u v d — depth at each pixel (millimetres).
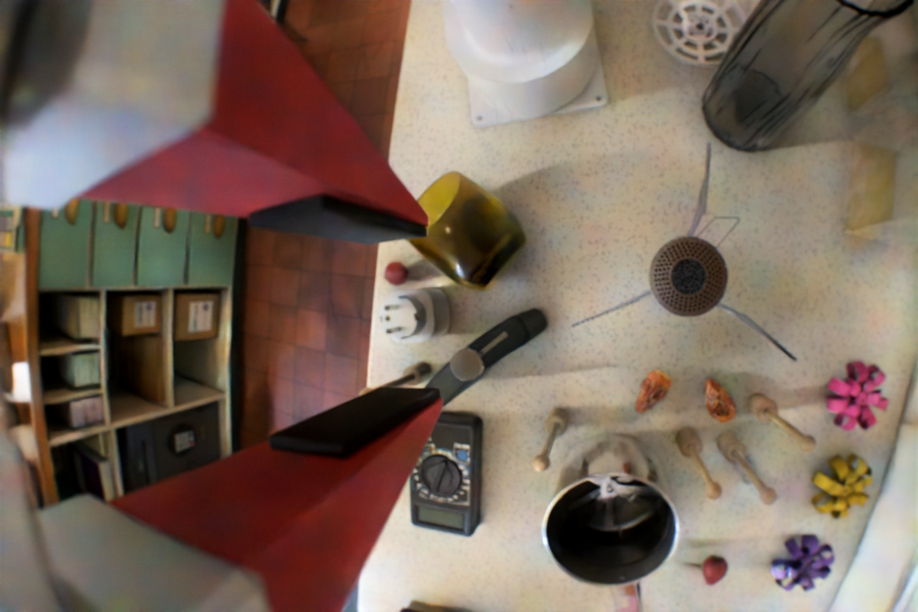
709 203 318
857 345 275
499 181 382
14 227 758
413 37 405
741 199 308
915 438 232
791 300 297
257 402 1689
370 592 458
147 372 1325
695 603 327
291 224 54
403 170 415
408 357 422
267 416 1673
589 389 362
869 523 263
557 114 359
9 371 894
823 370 287
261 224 52
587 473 289
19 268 810
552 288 370
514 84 300
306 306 1566
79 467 1156
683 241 262
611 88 341
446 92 395
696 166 320
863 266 270
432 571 425
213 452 1596
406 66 409
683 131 322
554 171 364
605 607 359
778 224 298
